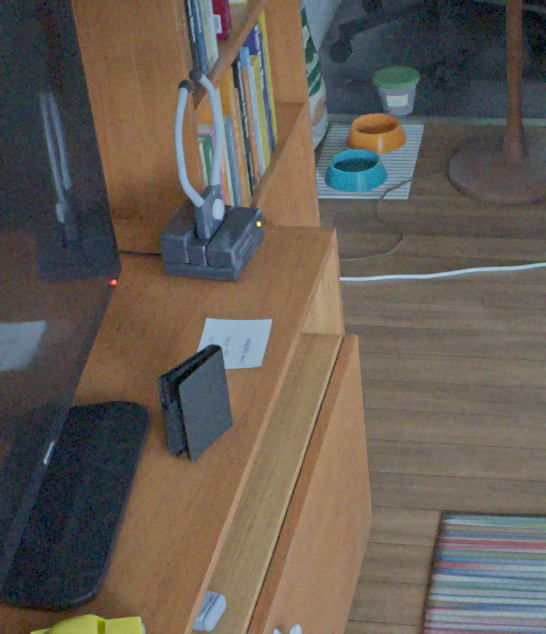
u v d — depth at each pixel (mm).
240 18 2255
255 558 1673
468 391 2590
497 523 2298
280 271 1863
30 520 1478
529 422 2509
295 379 1949
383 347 2713
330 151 3353
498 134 3380
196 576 1419
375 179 3196
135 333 1766
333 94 3599
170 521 1486
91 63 1948
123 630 1333
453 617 2139
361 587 2207
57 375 1508
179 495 1519
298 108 2630
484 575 2206
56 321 1506
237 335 1750
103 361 1722
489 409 2544
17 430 1382
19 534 1386
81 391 1676
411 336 2737
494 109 3485
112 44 1927
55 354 1502
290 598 1711
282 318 1776
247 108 2313
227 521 1487
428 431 2504
